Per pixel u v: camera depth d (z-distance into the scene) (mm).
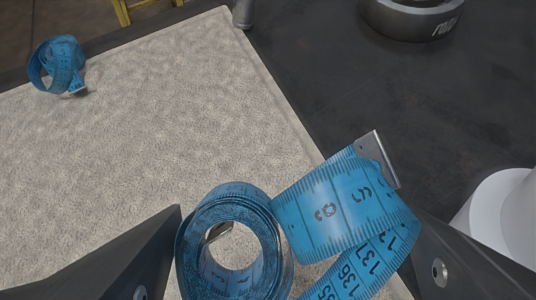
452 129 248
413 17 290
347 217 71
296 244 80
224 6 361
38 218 230
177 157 250
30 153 265
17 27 2030
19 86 321
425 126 252
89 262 72
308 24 337
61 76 275
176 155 251
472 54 292
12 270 210
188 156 249
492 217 155
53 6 2137
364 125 257
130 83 302
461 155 234
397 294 183
